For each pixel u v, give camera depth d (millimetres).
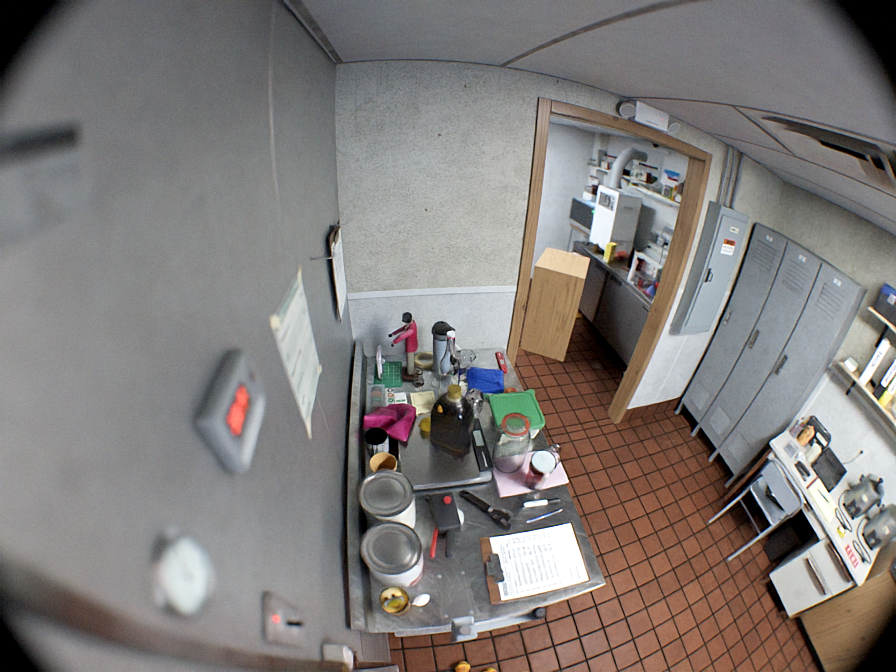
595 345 3366
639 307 2550
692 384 2301
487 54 803
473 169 1226
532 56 762
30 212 62
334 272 1042
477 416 1347
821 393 1222
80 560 74
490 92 1034
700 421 2201
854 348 942
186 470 224
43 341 82
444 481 1033
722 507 1691
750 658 708
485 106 1069
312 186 772
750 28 176
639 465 2114
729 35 227
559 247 4445
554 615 1304
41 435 74
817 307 1075
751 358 1666
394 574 666
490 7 415
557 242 4394
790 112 358
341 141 1072
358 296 1479
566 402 2672
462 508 1007
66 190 85
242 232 381
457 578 802
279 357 537
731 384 1863
